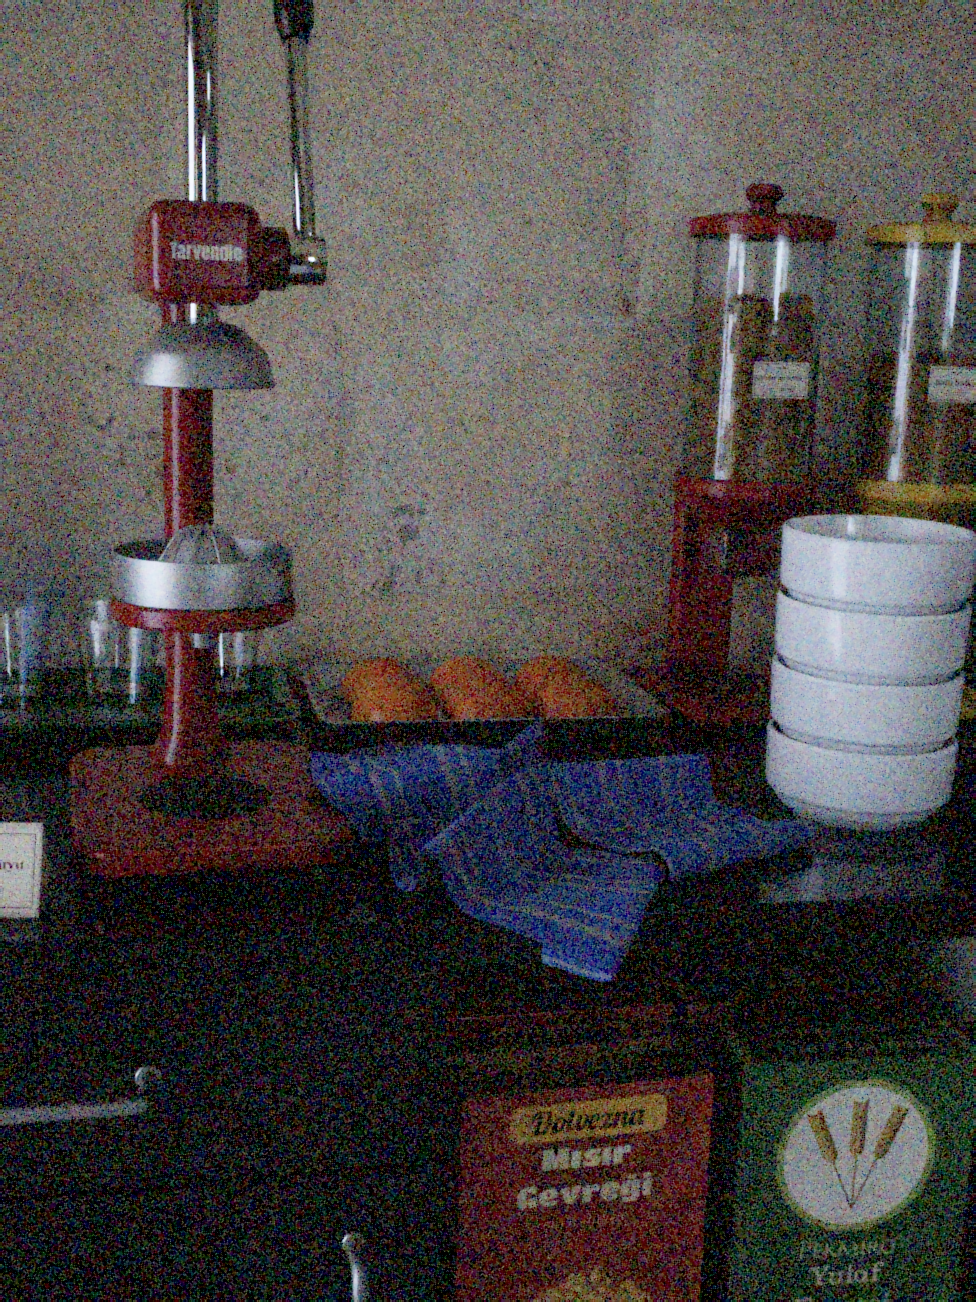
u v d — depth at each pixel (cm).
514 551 146.3
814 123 143.4
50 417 134.8
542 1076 114.4
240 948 85.6
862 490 135.6
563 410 144.4
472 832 91.4
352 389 139.9
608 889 92.0
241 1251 94.0
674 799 109.3
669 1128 110.8
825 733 104.3
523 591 147.5
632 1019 121.6
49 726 118.1
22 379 133.7
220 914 87.7
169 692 106.6
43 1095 89.2
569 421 144.7
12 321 132.5
